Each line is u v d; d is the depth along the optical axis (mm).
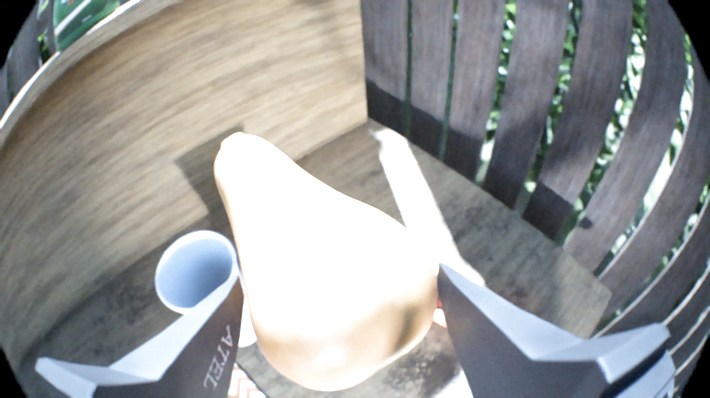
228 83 414
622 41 279
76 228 348
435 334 367
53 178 287
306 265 91
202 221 508
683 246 308
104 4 180
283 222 104
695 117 200
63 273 354
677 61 186
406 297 92
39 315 325
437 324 375
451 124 689
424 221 478
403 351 99
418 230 468
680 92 215
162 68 335
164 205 449
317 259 91
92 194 349
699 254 258
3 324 208
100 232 385
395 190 522
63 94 246
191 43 342
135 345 364
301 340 85
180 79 362
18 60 198
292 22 418
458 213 483
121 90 311
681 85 205
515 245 437
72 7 144
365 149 592
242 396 325
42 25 223
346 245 94
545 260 415
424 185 525
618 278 484
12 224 238
